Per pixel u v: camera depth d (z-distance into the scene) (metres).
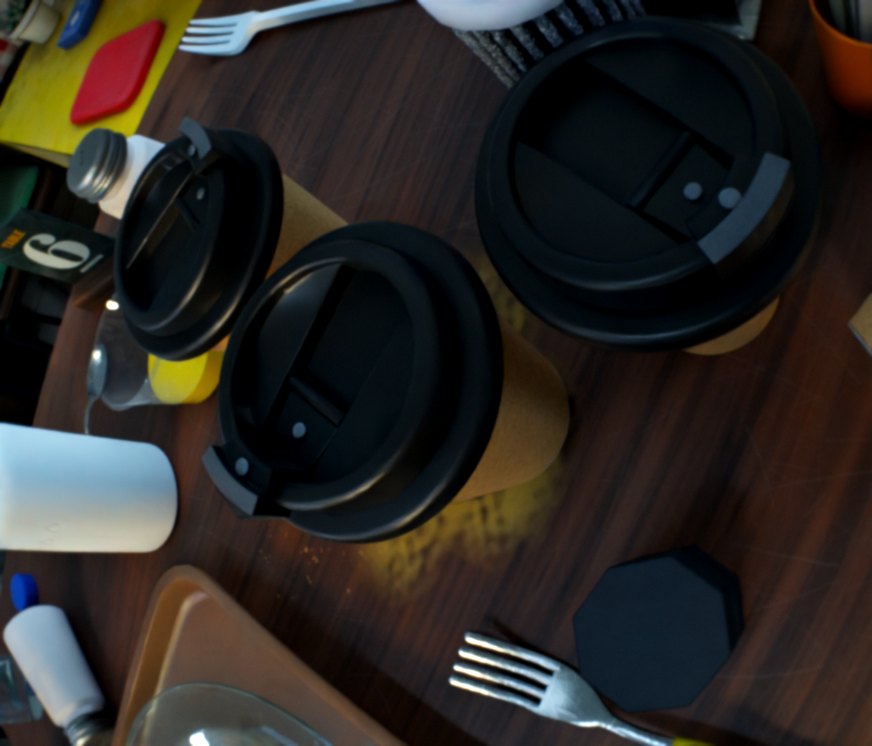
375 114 0.348
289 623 0.324
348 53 0.369
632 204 0.150
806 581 0.206
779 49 0.236
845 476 0.205
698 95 0.143
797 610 0.206
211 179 0.220
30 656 0.384
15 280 1.267
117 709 0.397
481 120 0.311
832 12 0.180
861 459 0.203
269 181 0.226
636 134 0.158
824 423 0.213
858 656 0.189
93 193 0.312
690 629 0.186
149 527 0.364
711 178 0.142
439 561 0.286
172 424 0.396
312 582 0.321
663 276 0.135
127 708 0.357
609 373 0.260
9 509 0.286
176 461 0.389
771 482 0.220
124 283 0.252
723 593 0.184
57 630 0.407
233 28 0.434
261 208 0.224
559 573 0.258
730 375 0.235
